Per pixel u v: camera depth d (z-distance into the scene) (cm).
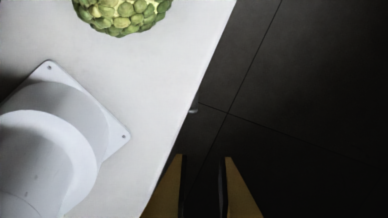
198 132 157.5
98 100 52.9
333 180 165.0
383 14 138.9
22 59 50.9
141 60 50.7
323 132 156.7
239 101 152.2
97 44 50.0
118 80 51.8
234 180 18.3
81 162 47.5
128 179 57.5
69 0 48.0
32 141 44.2
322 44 143.3
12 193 37.4
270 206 170.4
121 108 53.3
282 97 151.3
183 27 49.0
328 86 149.3
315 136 157.4
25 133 45.3
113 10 37.7
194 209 171.6
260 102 152.2
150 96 52.5
